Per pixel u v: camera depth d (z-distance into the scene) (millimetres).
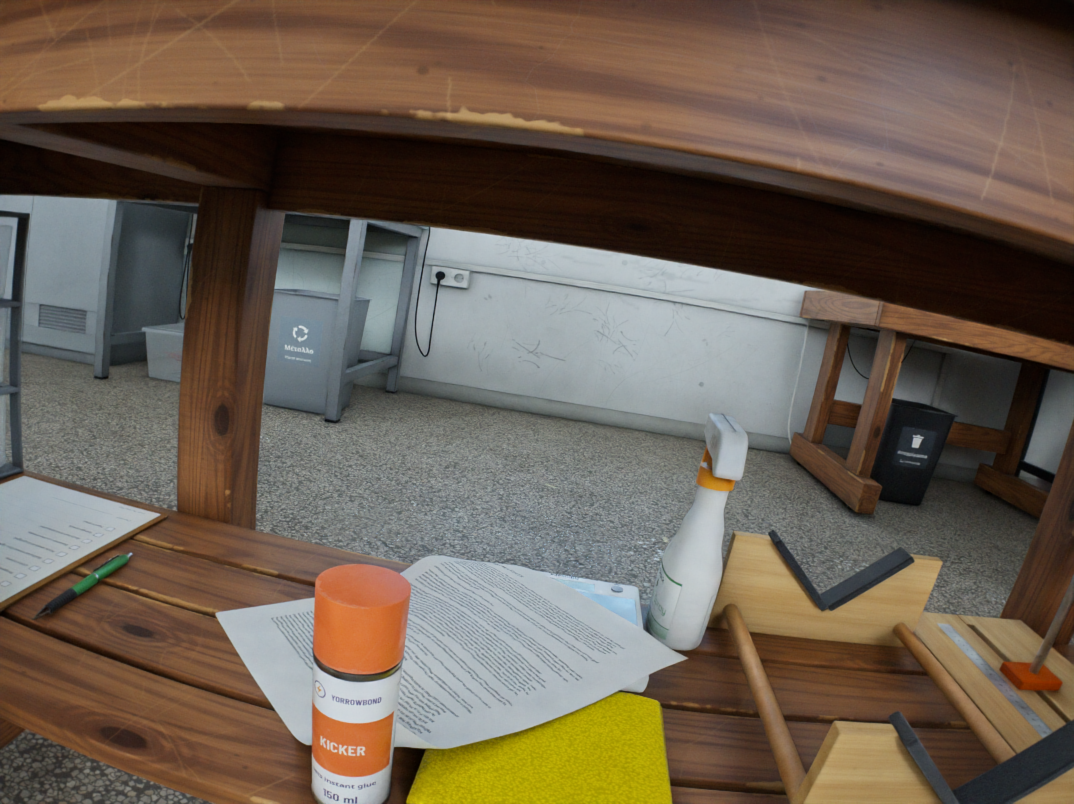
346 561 635
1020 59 156
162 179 630
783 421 2575
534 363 2617
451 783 330
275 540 652
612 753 375
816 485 2129
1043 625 622
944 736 440
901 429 1971
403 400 2513
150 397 1938
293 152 613
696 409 2597
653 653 500
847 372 2510
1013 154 162
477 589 570
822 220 583
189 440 663
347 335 1955
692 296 2508
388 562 651
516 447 2060
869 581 577
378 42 173
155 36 177
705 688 498
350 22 172
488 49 171
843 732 293
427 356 2649
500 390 2651
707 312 2515
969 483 2531
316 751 309
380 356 2589
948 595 1275
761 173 181
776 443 2590
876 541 1602
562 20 168
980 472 2429
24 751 491
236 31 175
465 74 173
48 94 184
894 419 1966
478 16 169
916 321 1660
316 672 298
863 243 584
